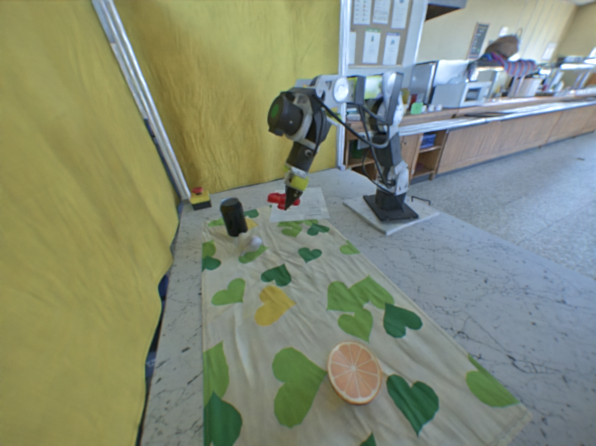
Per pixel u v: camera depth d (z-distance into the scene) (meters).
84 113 0.342
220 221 0.708
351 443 0.242
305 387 0.291
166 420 0.270
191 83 0.715
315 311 0.393
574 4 5.721
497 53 2.685
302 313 0.391
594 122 4.329
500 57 2.669
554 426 0.245
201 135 0.803
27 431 0.156
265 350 0.337
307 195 0.854
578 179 2.569
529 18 5.245
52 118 0.290
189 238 0.631
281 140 0.963
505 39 2.643
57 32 0.349
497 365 0.302
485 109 2.492
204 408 0.277
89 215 0.289
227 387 0.296
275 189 0.931
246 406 0.277
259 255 0.543
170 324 0.387
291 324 0.373
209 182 0.900
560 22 5.827
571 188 2.368
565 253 1.488
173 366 0.325
